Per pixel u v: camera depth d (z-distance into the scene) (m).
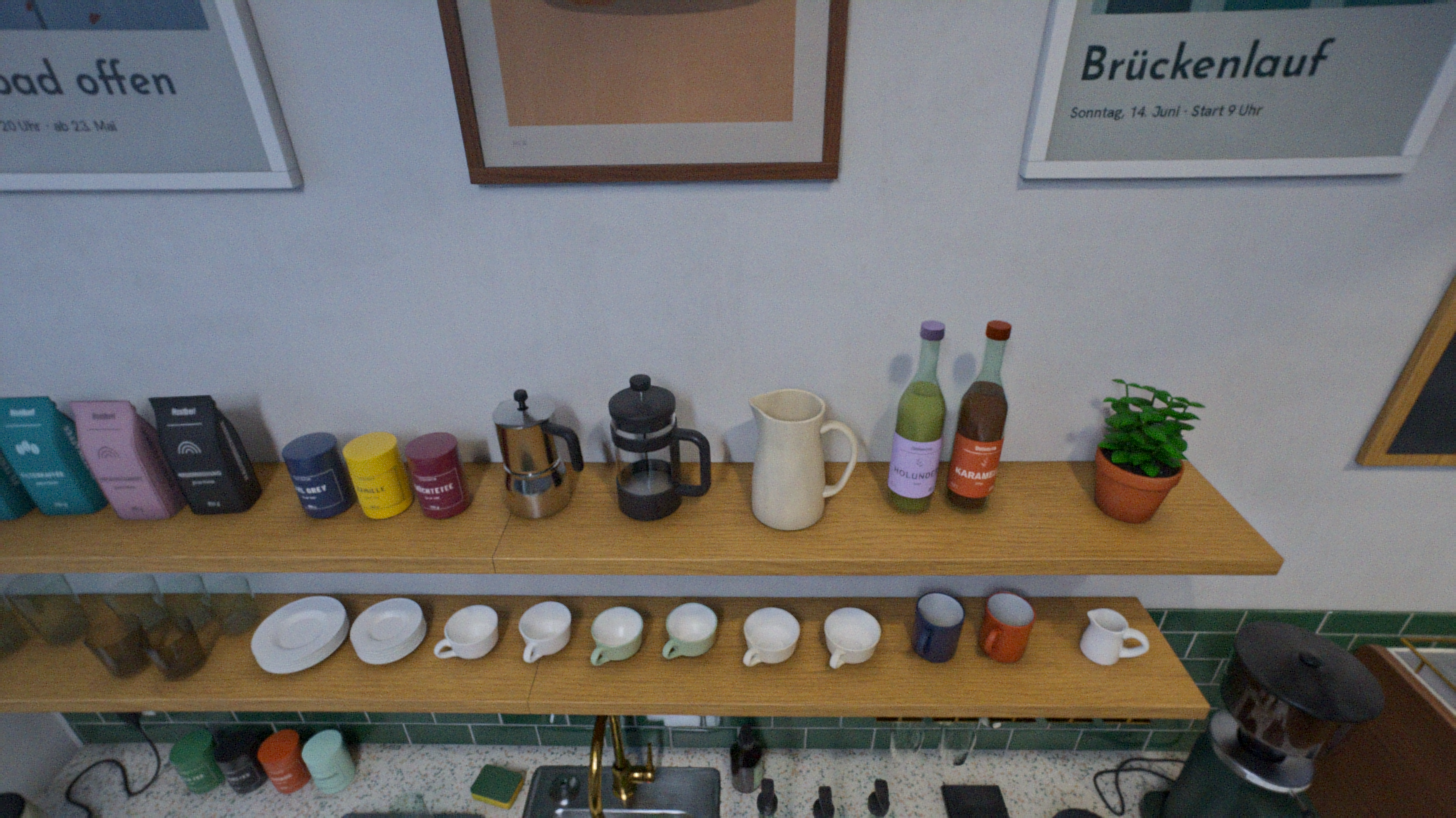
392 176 0.973
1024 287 1.038
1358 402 1.123
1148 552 0.988
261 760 1.457
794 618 1.232
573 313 1.072
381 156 0.960
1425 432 1.123
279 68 0.907
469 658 1.210
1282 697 1.075
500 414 1.015
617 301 1.061
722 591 1.354
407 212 0.998
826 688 1.172
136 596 1.376
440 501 1.056
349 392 1.149
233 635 1.286
